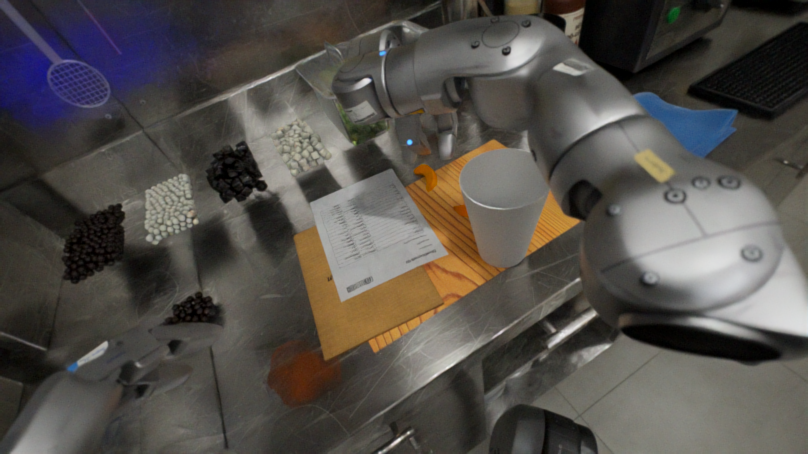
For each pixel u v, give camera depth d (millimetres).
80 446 181
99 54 543
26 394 432
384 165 590
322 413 349
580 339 1111
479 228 363
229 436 352
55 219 639
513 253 385
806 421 963
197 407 378
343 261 463
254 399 372
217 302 467
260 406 366
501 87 252
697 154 461
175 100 629
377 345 382
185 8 560
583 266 175
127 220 631
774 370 1051
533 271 406
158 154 657
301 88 713
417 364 362
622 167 172
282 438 341
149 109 618
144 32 553
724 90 542
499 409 1027
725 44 626
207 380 397
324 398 358
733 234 136
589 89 201
